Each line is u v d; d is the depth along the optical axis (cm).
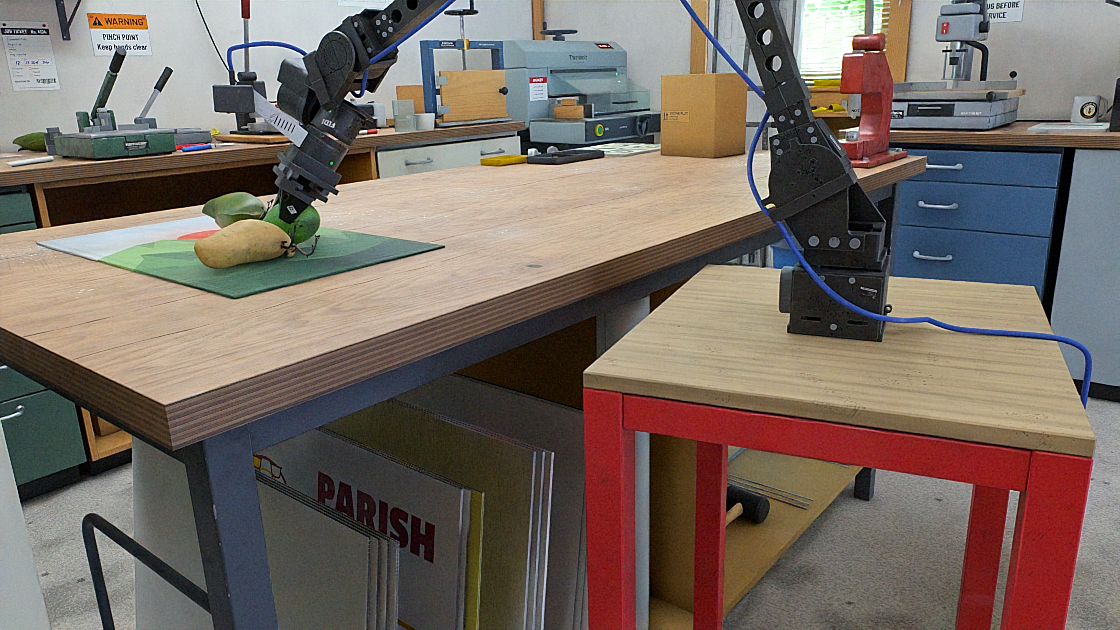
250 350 66.6
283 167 102.7
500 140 339.5
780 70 79.0
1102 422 251.3
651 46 414.2
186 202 301.3
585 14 434.8
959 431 61.0
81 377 65.2
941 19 289.5
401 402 132.8
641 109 390.0
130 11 287.0
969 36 285.2
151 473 128.5
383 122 325.9
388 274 91.1
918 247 288.1
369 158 290.2
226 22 314.5
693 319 87.4
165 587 129.0
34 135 258.2
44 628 49.4
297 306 79.3
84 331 73.3
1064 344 266.1
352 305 79.0
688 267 119.4
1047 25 305.7
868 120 184.6
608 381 72.4
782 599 172.6
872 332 78.2
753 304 92.2
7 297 86.3
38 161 219.9
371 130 294.6
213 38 311.5
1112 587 173.1
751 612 168.8
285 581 106.2
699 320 87.0
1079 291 259.8
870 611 168.0
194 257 101.8
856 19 351.5
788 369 72.1
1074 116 291.2
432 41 309.5
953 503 208.0
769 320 86.2
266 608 70.0
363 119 105.1
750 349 77.5
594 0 429.2
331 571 99.3
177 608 126.9
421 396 150.1
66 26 270.2
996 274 274.1
